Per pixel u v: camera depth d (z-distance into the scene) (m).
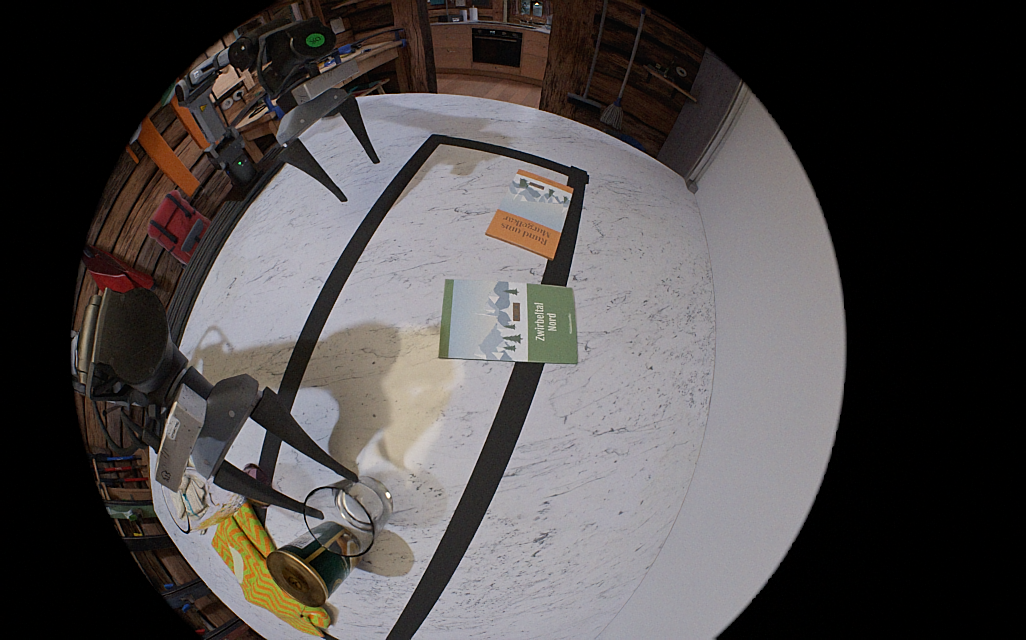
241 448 0.312
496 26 1.220
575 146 0.440
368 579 0.261
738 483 0.161
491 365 0.332
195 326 0.374
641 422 0.303
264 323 0.362
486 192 0.401
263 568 0.220
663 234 0.377
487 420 0.316
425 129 0.464
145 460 0.563
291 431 0.191
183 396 0.094
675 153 1.025
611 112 1.188
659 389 0.312
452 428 0.315
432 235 0.382
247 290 0.381
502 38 1.398
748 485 0.139
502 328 0.336
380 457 0.309
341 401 0.328
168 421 0.081
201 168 0.724
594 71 0.928
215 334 0.364
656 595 0.172
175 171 0.471
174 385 0.115
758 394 0.182
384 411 0.323
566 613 0.229
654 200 0.400
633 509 0.271
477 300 0.347
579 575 0.250
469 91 1.944
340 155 0.458
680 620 0.084
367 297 0.361
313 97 0.152
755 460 0.146
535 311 0.340
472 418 0.317
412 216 0.393
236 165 0.352
